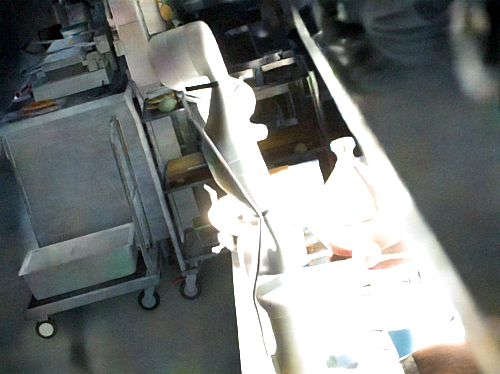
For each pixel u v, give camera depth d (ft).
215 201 8.834
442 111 2.484
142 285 18.119
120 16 18.805
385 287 8.438
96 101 19.186
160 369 16.176
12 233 24.605
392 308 8.132
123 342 17.435
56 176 19.493
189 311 17.884
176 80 6.686
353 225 9.607
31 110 19.342
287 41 19.877
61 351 17.755
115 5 18.759
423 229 1.934
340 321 8.647
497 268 1.652
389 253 9.677
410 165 2.196
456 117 2.413
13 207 26.604
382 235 9.702
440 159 2.182
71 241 19.126
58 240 19.763
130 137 19.391
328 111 27.120
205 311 17.712
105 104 19.205
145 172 19.548
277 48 19.524
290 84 19.301
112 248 18.155
